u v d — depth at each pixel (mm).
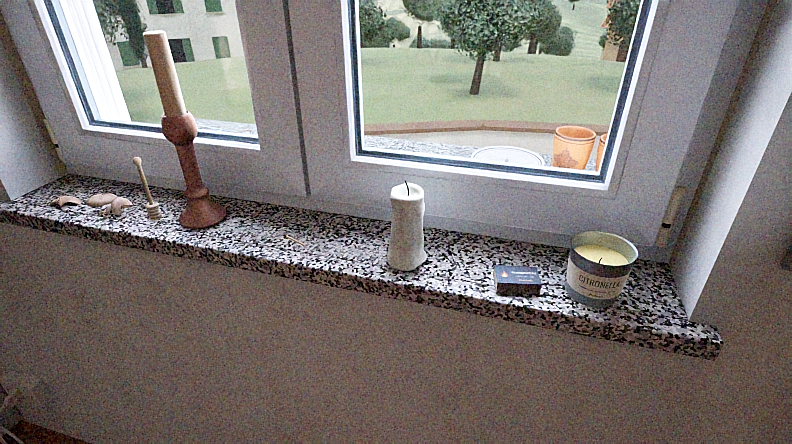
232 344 847
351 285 636
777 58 434
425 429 806
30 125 834
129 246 737
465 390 724
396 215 595
